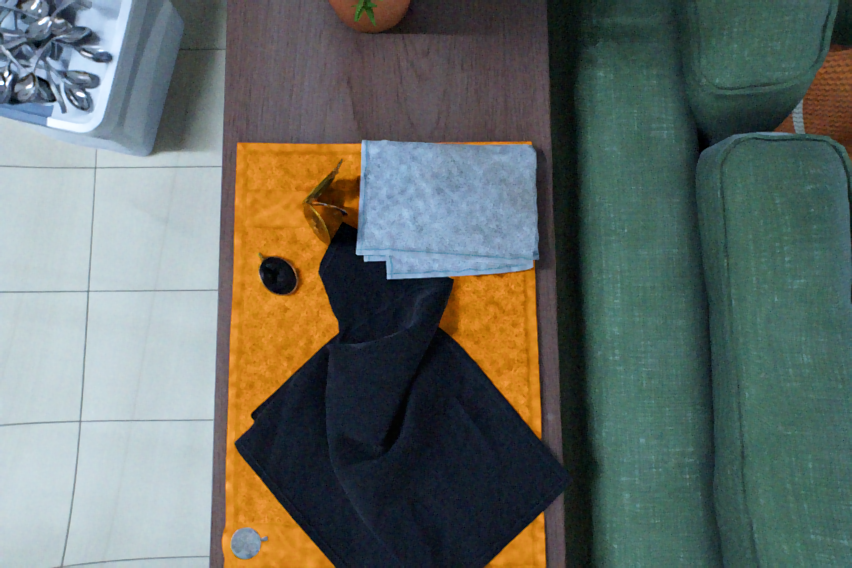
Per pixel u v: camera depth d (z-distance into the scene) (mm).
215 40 1373
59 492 1257
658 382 518
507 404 486
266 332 494
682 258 531
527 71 525
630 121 547
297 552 474
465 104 521
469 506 476
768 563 473
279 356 492
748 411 486
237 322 495
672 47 557
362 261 499
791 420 464
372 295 495
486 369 490
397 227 489
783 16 507
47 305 1302
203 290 1308
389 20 509
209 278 1309
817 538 456
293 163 511
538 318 500
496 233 489
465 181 494
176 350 1291
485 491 478
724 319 515
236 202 507
